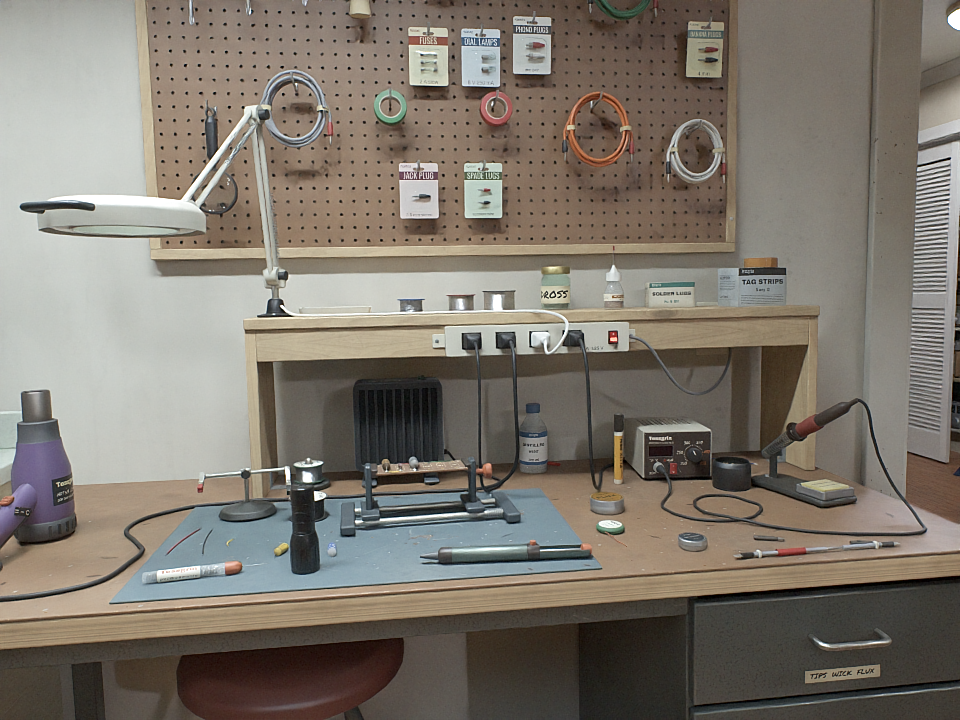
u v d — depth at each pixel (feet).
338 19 4.436
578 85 4.729
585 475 4.466
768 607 3.060
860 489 4.040
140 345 4.519
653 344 4.266
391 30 4.482
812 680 3.117
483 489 3.958
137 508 3.954
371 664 3.240
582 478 4.397
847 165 5.021
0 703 3.872
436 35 4.416
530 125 4.711
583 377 4.911
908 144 4.999
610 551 3.161
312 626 2.855
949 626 3.183
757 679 3.084
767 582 2.987
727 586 2.965
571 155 4.698
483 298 4.773
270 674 3.134
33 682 4.227
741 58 4.854
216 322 4.566
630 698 3.867
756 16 4.842
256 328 3.950
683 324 4.279
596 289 4.867
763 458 4.815
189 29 4.331
